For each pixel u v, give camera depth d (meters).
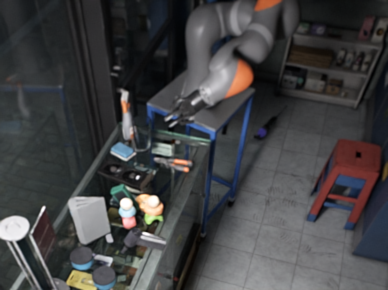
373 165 2.499
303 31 3.319
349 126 3.547
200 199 2.297
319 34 3.306
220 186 3.146
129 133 1.942
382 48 3.407
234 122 3.590
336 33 3.294
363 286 2.627
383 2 3.151
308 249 2.798
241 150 2.578
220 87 1.521
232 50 1.472
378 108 3.244
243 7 1.683
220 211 3.000
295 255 2.770
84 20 1.767
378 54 3.263
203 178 2.160
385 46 3.388
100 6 1.696
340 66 3.513
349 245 2.815
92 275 1.480
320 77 3.626
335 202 3.042
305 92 3.700
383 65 3.509
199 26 1.831
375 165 2.500
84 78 1.941
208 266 2.724
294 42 3.568
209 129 2.070
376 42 3.238
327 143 3.422
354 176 2.546
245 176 3.206
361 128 3.530
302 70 3.609
